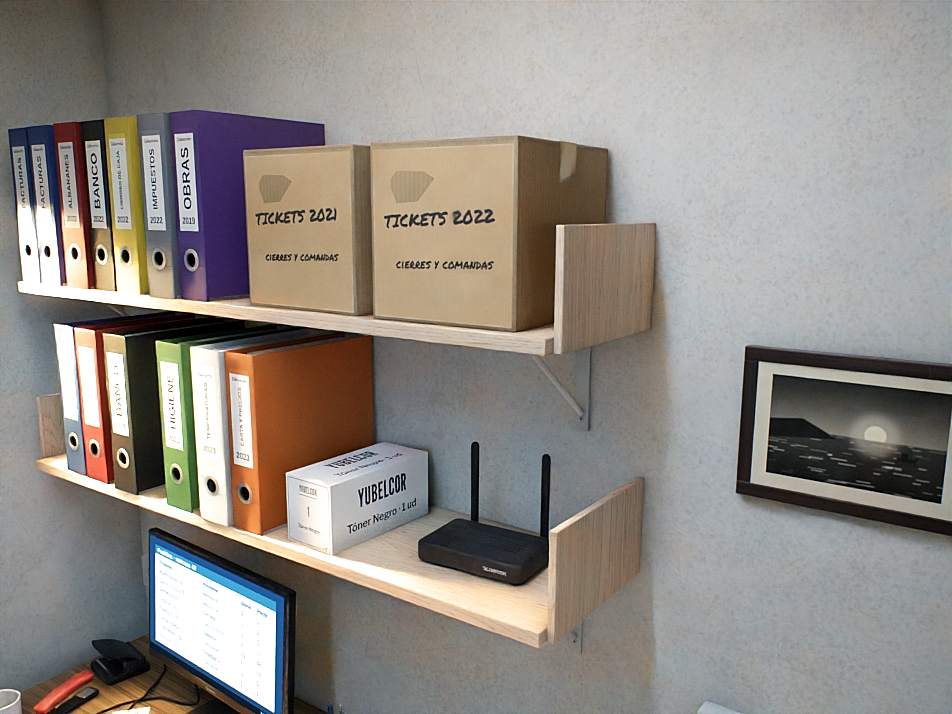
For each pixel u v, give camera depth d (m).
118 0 1.888
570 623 1.136
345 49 1.518
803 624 1.187
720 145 1.150
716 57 1.135
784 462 1.149
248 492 1.468
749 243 1.148
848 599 1.144
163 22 1.807
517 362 1.404
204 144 1.356
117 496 1.650
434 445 1.541
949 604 1.071
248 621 1.626
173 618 1.807
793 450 1.139
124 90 1.927
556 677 1.459
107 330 1.630
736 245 1.159
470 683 1.581
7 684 1.933
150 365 1.596
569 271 1.020
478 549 1.273
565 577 1.107
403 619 1.660
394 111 1.474
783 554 1.188
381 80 1.481
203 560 1.712
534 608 1.158
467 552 1.262
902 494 1.067
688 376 1.230
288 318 1.277
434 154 1.085
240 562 1.947
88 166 1.540
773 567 1.199
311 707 1.854
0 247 1.810
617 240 1.120
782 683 1.219
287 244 1.274
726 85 1.133
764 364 1.143
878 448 1.075
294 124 1.503
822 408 1.108
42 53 1.836
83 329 1.632
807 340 1.123
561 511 1.399
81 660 2.081
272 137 1.466
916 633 1.100
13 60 1.788
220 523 1.459
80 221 1.571
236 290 1.442
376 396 1.608
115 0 1.894
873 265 1.061
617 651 1.377
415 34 1.422
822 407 1.107
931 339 1.036
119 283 1.533
